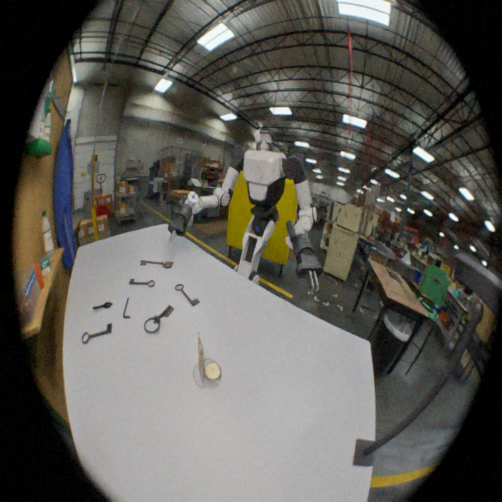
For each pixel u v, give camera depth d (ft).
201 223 13.674
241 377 0.993
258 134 2.597
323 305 6.424
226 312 1.596
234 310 1.653
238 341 1.300
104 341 0.669
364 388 0.861
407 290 3.320
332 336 1.489
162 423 0.491
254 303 1.832
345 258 8.377
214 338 1.261
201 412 0.674
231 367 1.052
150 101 14.392
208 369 0.938
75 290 0.748
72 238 1.470
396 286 3.490
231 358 1.126
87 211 9.819
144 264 1.841
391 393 2.231
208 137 28.239
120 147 12.921
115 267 1.525
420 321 2.198
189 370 0.915
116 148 12.208
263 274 7.996
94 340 0.591
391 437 0.234
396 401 1.902
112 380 0.485
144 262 1.895
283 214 7.080
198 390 0.805
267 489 0.302
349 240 8.073
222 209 18.367
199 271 2.158
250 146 41.836
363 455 0.333
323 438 0.573
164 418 0.526
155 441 0.364
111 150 11.541
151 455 0.271
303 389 0.947
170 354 0.962
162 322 1.198
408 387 2.050
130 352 0.775
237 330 1.414
